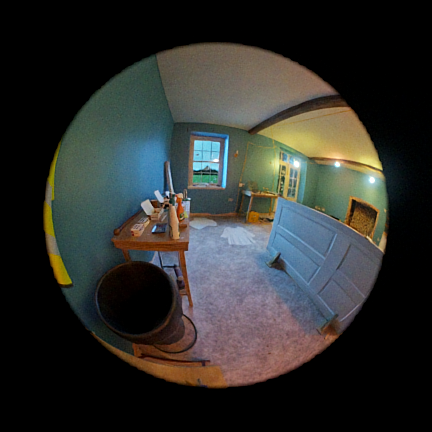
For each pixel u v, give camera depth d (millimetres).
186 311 772
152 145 1221
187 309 796
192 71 491
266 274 1275
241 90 931
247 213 2875
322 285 629
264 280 1179
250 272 1332
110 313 181
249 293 1013
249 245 1957
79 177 209
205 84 826
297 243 1135
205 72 539
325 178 3418
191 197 3034
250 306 847
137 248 574
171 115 1760
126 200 777
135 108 482
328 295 494
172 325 235
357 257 303
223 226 2686
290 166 3732
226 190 3177
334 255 590
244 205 3459
